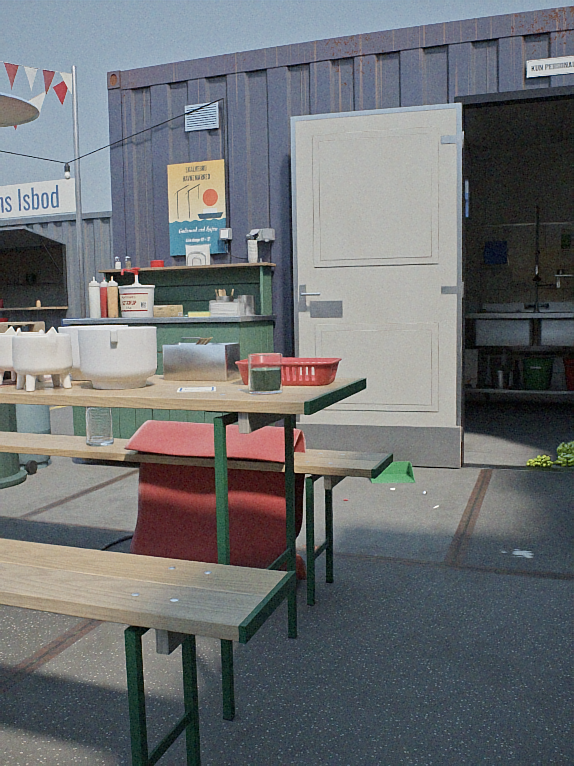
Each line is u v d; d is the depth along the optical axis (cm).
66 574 136.5
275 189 449.5
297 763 151.5
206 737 161.6
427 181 409.1
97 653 202.8
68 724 167.1
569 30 381.5
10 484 398.8
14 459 407.1
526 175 674.8
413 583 250.6
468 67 401.8
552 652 197.5
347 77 427.9
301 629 216.5
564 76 385.1
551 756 151.0
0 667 194.7
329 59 428.3
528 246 681.5
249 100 450.8
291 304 454.5
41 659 199.3
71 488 394.3
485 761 150.3
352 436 437.5
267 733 162.8
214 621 115.0
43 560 144.4
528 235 680.2
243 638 113.2
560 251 671.1
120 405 167.8
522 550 281.1
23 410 433.3
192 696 143.1
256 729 164.5
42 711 172.7
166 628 117.9
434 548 286.3
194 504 249.7
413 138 408.4
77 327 217.0
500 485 382.9
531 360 631.9
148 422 259.3
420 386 423.0
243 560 239.2
